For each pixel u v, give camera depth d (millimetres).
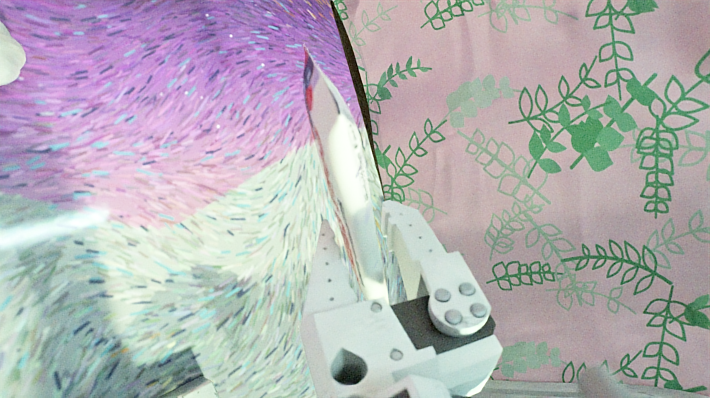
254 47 321
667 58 221
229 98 296
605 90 258
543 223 323
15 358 158
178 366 231
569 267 321
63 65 192
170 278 240
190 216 259
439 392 99
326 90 108
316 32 386
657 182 243
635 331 287
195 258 257
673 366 262
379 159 427
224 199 282
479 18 323
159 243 238
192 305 249
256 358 280
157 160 244
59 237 184
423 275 142
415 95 389
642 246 269
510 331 382
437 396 96
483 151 345
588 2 252
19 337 160
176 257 246
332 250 167
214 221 273
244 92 308
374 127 429
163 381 220
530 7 287
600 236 292
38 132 179
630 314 291
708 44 206
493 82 329
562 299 337
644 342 280
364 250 152
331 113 106
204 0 283
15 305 161
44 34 185
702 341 250
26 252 168
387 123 416
